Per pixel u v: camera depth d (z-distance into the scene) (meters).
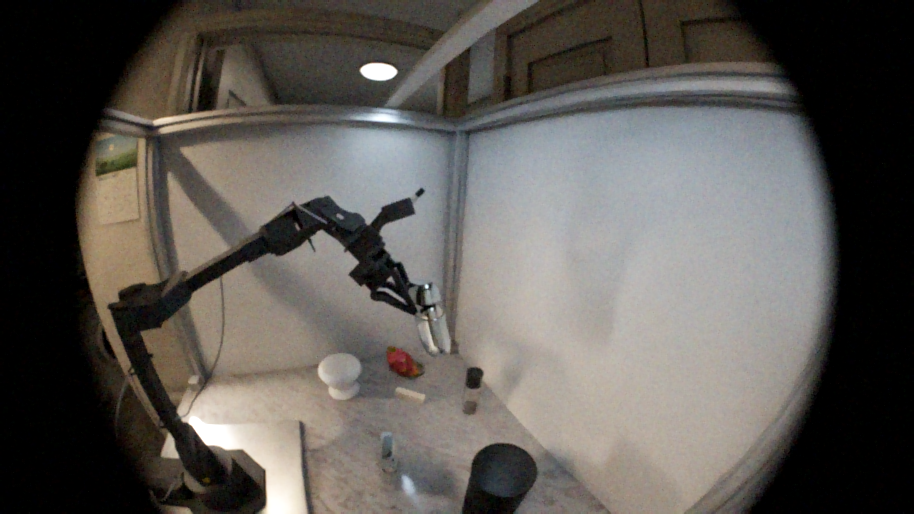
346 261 0.722
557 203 0.475
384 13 0.915
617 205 0.361
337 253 0.703
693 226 0.255
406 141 0.696
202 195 0.472
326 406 0.608
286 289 0.658
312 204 0.352
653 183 0.300
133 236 0.433
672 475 0.245
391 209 0.371
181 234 0.464
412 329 0.894
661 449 0.276
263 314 0.640
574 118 0.405
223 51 0.489
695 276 0.257
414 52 0.793
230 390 0.560
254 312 0.625
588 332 0.430
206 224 0.498
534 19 0.528
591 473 0.397
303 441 0.482
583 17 0.417
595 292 0.414
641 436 0.314
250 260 0.292
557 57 0.536
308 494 0.356
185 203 0.451
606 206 0.380
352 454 0.481
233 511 0.240
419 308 0.401
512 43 0.646
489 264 0.704
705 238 0.241
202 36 0.371
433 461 0.493
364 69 1.546
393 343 0.875
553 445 0.504
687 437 0.241
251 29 0.447
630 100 0.290
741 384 0.184
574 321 0.459
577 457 0.436
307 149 0.580
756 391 0.163
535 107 0.436
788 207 0.133
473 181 0.738
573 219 0.445
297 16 0.489
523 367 0.602
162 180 0.395
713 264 0.233
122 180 0.362
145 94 0.326
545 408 0.533
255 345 0.647
